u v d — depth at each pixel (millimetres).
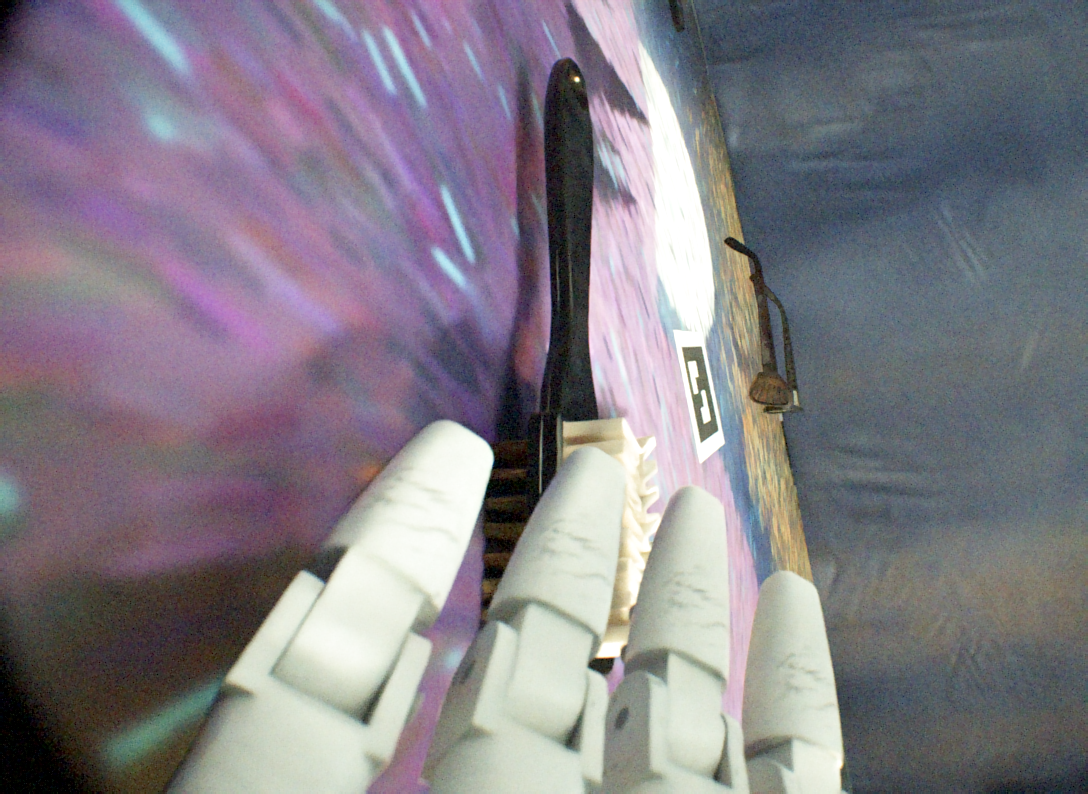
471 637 117
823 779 77
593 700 65
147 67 75
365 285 110
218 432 77
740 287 574
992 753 612
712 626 84
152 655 63
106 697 56
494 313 150
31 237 59
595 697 65
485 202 157
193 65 82
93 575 59
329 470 94
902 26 627
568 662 68
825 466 662
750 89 676
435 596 62
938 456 628
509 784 51
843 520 650
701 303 389
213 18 86
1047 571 591
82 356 62
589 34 275
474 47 167
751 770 77
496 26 183
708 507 103
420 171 133
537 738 56
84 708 53
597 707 64
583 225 169
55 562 55
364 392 105
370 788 86
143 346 70
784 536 522
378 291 113
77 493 59
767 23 673
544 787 53
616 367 223
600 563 79
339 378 100
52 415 58
